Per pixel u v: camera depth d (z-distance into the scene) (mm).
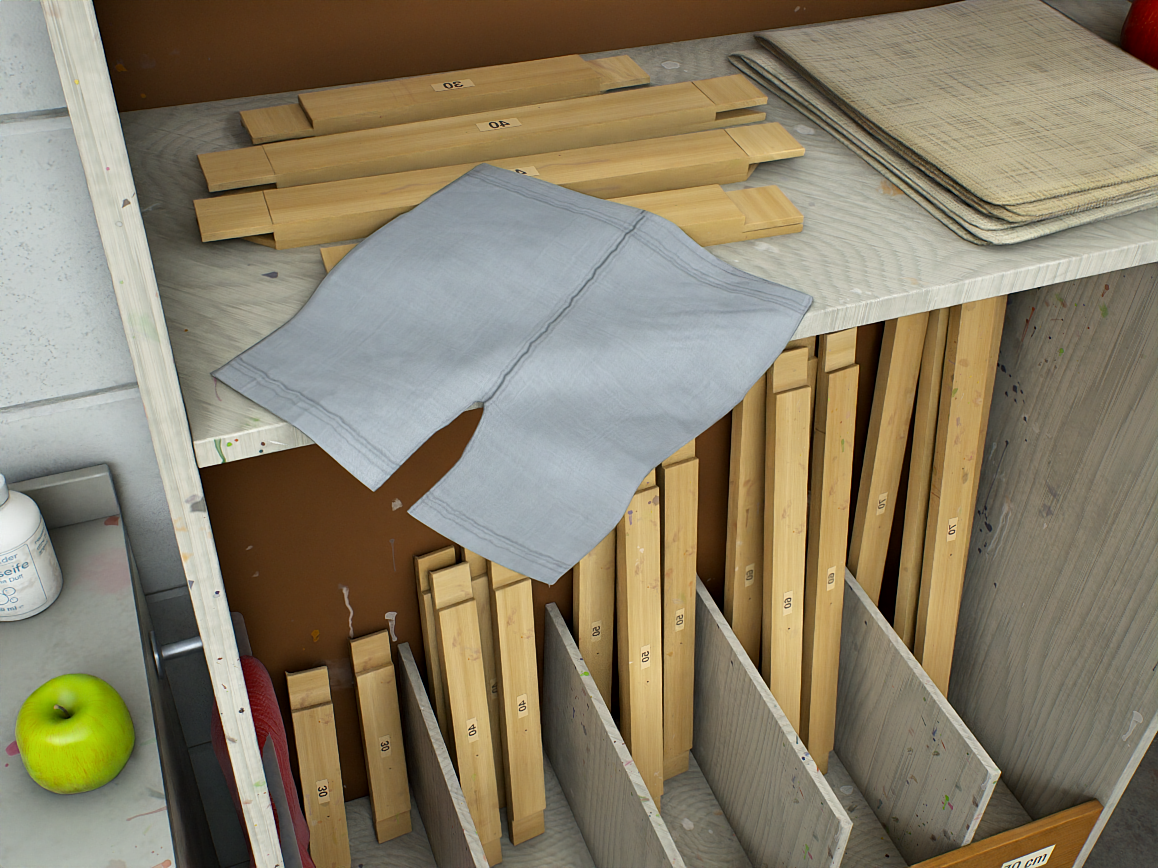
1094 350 1238
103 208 523
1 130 884
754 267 756
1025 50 957
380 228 737
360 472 625
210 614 693
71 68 484
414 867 1433
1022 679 1469
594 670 1421
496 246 726
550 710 1488
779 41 952
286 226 744
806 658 1449
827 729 1504
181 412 601
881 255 771
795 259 764
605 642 1404
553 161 812
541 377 669
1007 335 1358
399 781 1414
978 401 1330
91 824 864
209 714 1343
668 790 1523
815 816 1252
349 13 898
